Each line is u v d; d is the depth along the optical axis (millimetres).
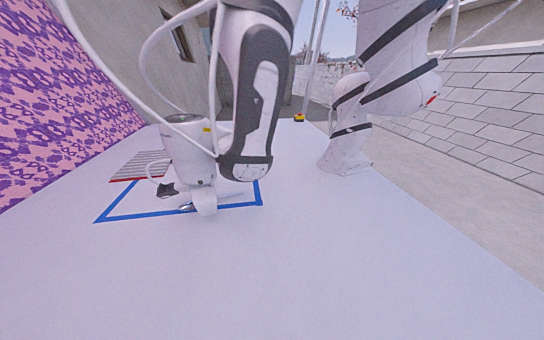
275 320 235
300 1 151
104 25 956
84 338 219
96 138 701
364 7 219
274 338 219
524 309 245
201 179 304
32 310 245
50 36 586
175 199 455
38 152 502
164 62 1638
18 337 220
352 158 508
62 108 588
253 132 191
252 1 128
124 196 466
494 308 246
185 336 221
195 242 341
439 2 193
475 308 246
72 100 627
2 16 470
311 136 884
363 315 239
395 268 296
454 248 329
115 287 271
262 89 161
